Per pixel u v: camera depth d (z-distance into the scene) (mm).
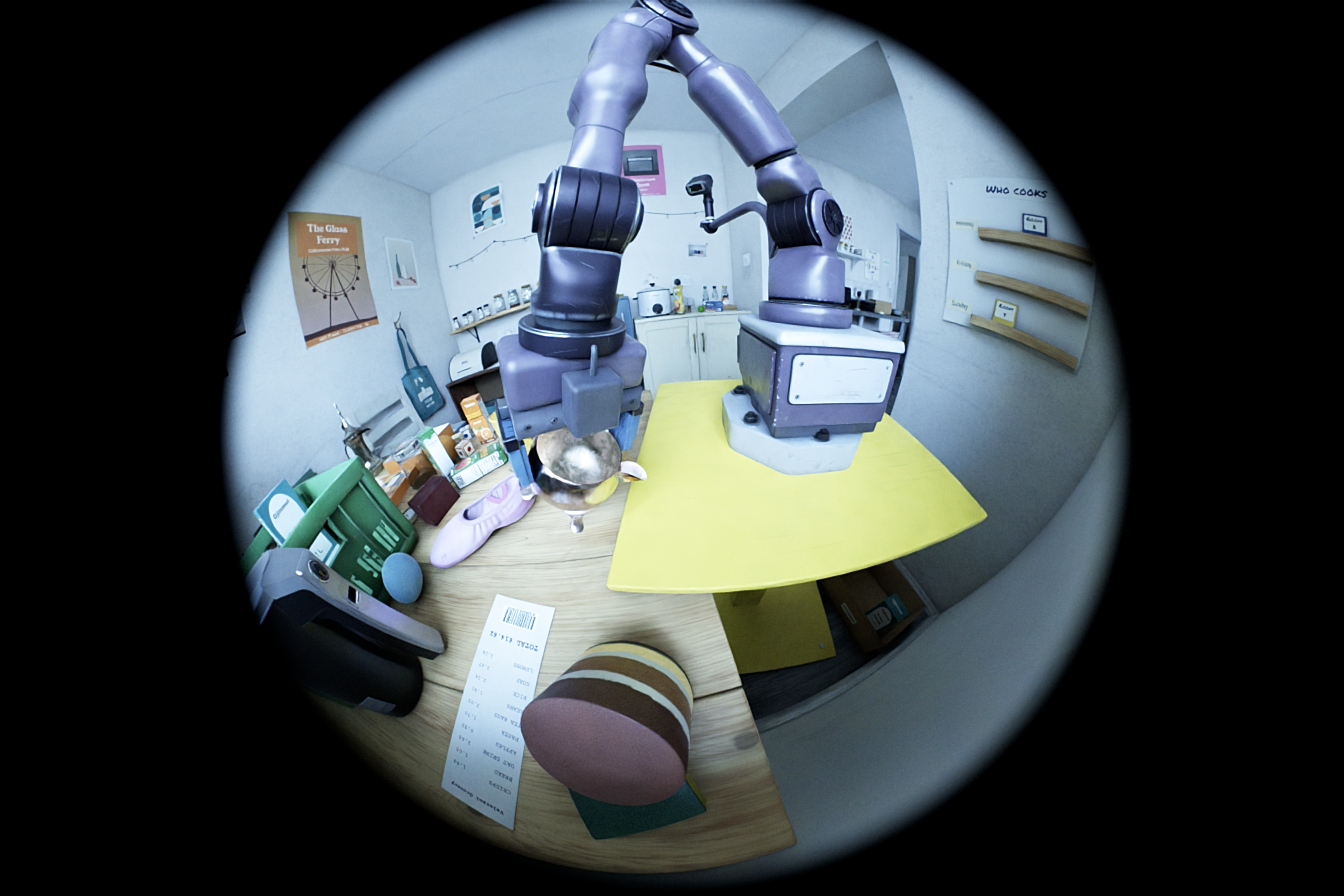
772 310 252
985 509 308
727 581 183
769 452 290
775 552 200
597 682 75
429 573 192
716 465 317
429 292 977
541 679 122
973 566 315
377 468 400
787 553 197
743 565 194
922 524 179
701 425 408
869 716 156
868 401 230
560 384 128
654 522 247
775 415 253
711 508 256
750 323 298
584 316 111
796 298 230
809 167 137
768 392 255
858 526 203
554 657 142
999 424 267
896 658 340
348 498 123
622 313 1274
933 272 341
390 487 314
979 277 205
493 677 112
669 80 377
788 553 197
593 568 224
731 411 345
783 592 759
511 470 374
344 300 339
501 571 214
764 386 268
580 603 190
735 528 230
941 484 214
